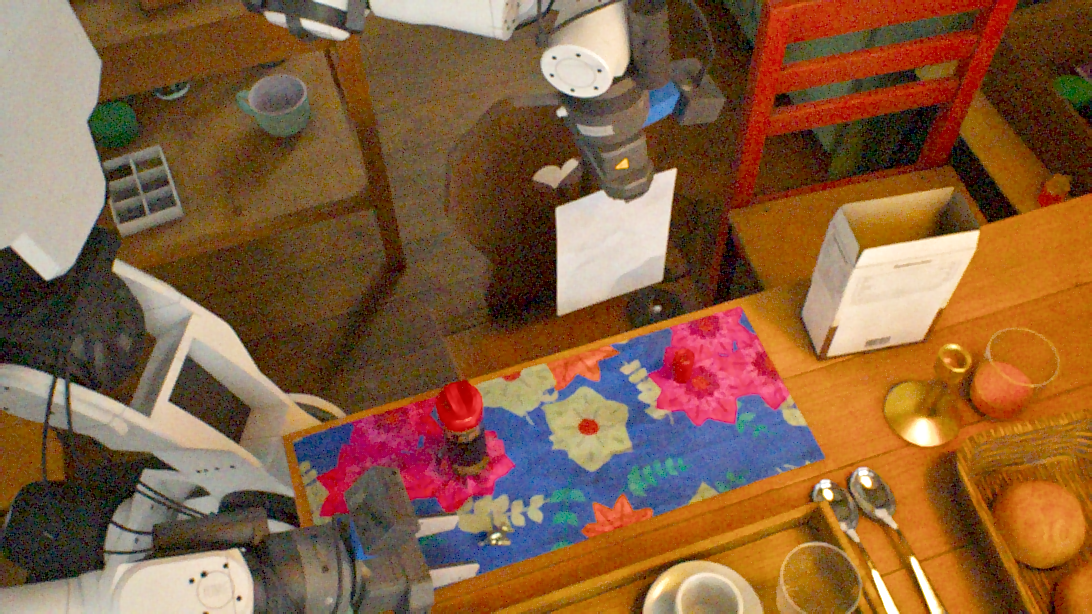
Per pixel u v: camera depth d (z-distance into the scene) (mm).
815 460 1106
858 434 1125
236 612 844
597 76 895
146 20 1532
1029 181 1730
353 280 2196
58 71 809
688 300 1595
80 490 1542
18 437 1961
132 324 1072
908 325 1152
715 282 1882
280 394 1207
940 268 1066
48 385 995
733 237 1749
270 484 1187
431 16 935
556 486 1093
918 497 1081
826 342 1147
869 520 1067
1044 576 1023
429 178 2362
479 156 1286
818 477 1096
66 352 997
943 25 2029
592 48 874
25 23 758
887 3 1423
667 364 1180
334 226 2284
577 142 1100
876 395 1153
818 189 1746
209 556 849
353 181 2025
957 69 1599
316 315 2144
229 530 901
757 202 1732
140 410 1092
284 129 2049
